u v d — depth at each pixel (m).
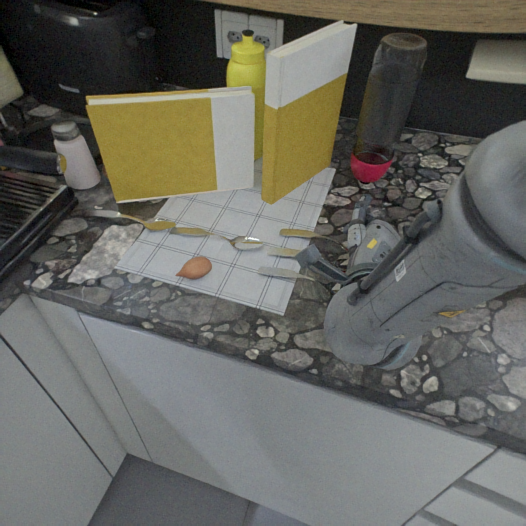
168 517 1.179
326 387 0.556
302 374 0.518
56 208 0.646
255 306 0.564
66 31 0.774
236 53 0.671
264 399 0.640
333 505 0.893
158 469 1.258
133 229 0.665
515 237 0.182
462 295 0.251
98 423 0.965
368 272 0.451
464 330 0.548
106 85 0.824
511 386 0.497
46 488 0.841
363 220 0.543
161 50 0.964
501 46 0.672
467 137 0.878
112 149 0.632
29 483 0.785
